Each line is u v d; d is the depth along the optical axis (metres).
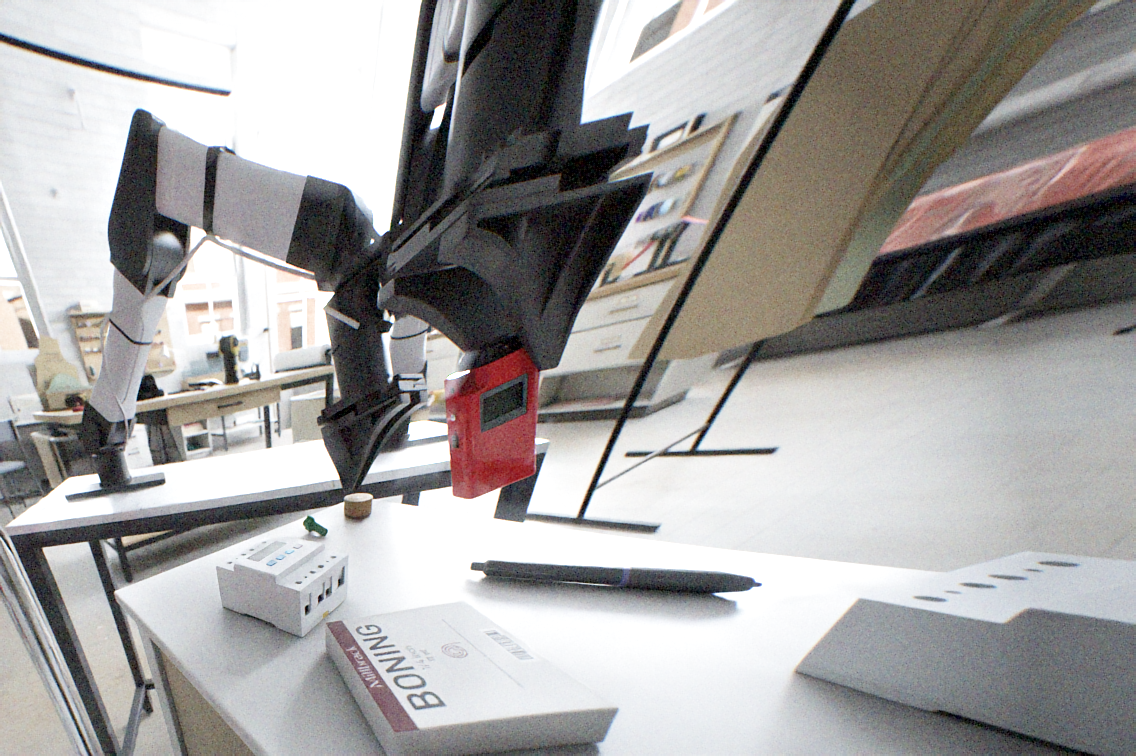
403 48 5.692
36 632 0.575
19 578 0.541
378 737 0.217
